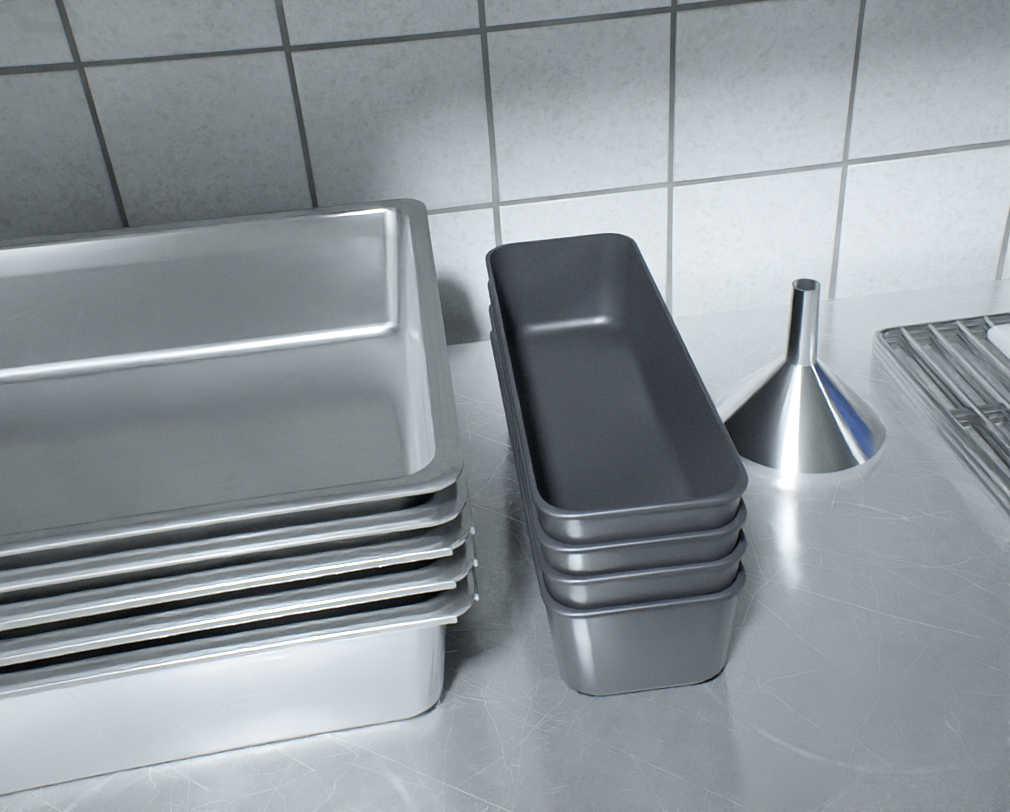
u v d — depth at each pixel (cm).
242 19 83.7
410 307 73.7
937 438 79.2
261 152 88.9
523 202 94.0
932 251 101.2
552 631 59.8
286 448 69.5
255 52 85.2
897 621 65.1
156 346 79.1
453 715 61.2
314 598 52.9
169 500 65.9
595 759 58.3
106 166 88.2
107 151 87.7
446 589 55.6
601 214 95.3
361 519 51.5
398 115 88.7
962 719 59.4
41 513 65.9
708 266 99.2
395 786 57.8
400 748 59.7
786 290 101.4
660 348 71.1
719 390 85.7
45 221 89.7
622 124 91.5
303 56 85.5
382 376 75.8
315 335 80.0
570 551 54.8
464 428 83.6
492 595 68.6
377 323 80.3
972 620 64.9
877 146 95.3
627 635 58.4
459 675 63.5
